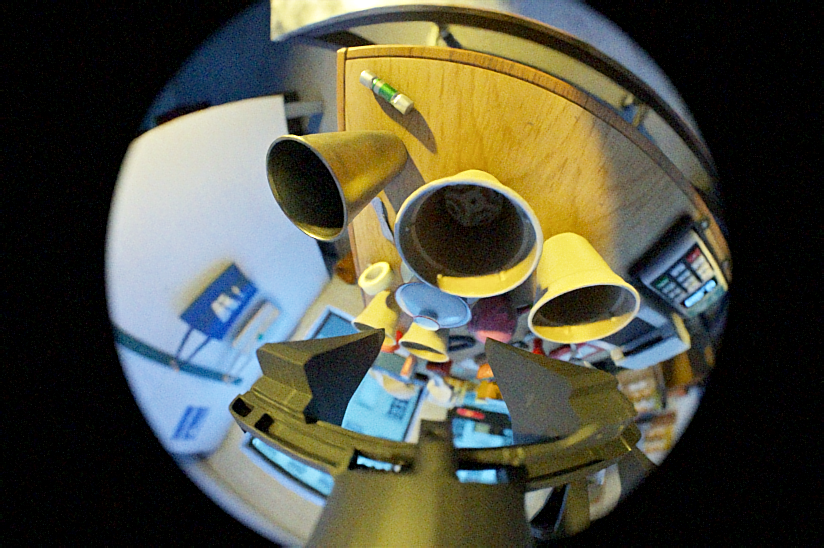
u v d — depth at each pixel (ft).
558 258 0.414
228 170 1.654
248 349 2.697
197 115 0.859
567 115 0.266
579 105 0.237
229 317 2.213
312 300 5.132
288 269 3.740
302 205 0.372
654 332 0.378
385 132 0.422
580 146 0.299
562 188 0.392
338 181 0.235
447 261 0.495
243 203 2.124
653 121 0.961
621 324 0.307
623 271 0.450
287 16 0.223
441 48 0.253
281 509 1.326
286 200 0.337
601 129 0.245
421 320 0.639
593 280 0.274
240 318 2.625
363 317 0.953
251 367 3.037
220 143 1.351
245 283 2.401
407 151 0.483
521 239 0.348
